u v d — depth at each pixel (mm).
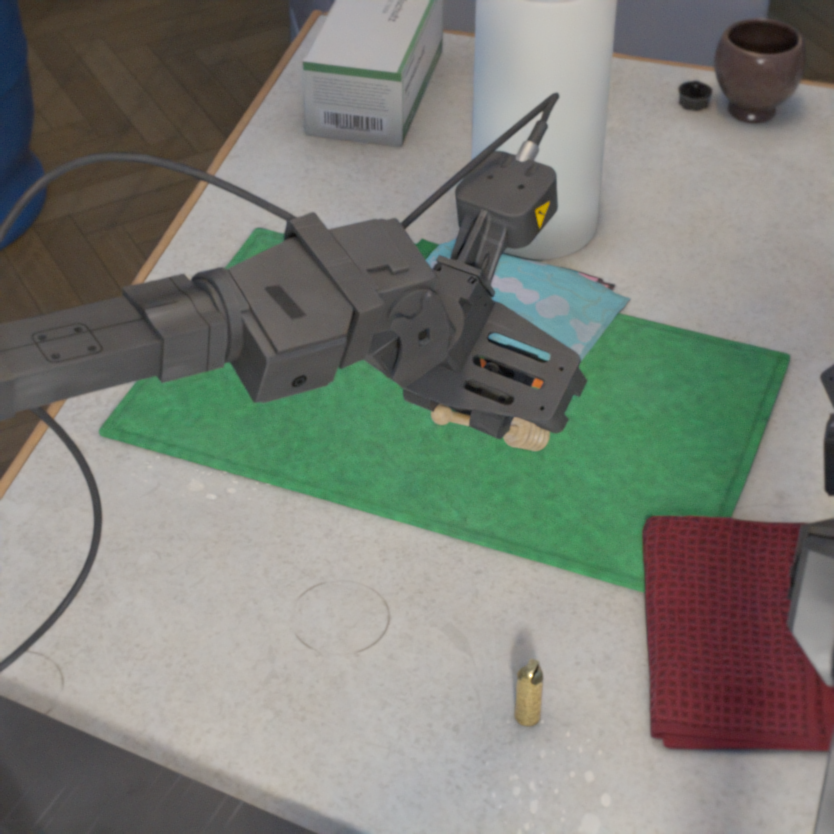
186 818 1133
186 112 3441
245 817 1132
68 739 1181
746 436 1442
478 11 1519
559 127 1540
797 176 1729
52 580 1340
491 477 1411
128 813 1136
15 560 1356
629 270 1619
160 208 3200
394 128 1764
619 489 1399
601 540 1357
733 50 1746
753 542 1333
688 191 1712
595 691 1252
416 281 893
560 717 1235
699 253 1637
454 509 1385
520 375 1021
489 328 1000
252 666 1274
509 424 1037
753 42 1811
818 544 787
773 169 1738
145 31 3679
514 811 1177
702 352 1524
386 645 1287
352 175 1741
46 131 3397
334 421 1463
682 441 1439
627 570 1333
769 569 1314
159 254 1649
